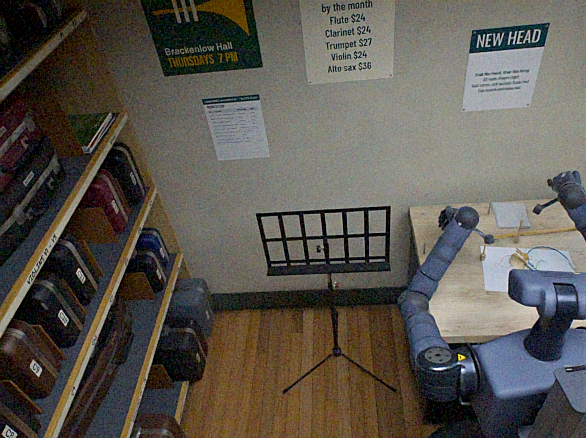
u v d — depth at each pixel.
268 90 1.729
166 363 2.111
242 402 2.217
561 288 0.963
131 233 1.770
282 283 2.461
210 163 1.964
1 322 1.069
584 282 0.973
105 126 1.657
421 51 1.605
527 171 1.915
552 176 1.926
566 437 0.938
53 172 1.385
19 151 1.267
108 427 1.642
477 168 1.917
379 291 2.457
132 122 1.848
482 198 2.020
